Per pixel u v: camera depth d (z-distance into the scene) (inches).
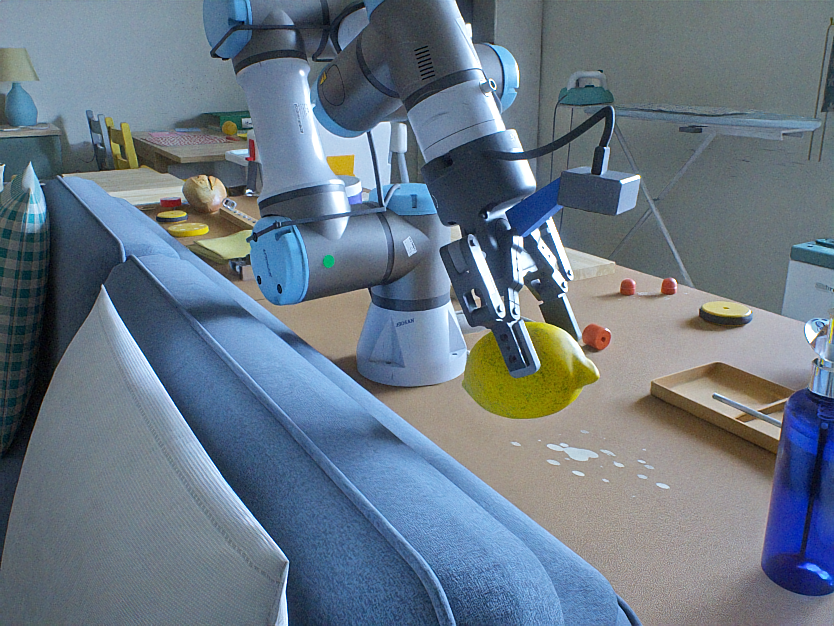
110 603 13.84
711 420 29.22
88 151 147.06
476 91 21.13
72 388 21.42
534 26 152.70
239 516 13.11
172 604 12.71
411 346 32.61
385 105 23.70
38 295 49.71
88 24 141.39
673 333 38.91
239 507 13.31
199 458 15.34
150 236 42.76
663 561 21.43
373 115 24.33
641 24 132.38
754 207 119.06
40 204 49.43
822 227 110.01
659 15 128.75
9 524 21.66
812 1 105.83
